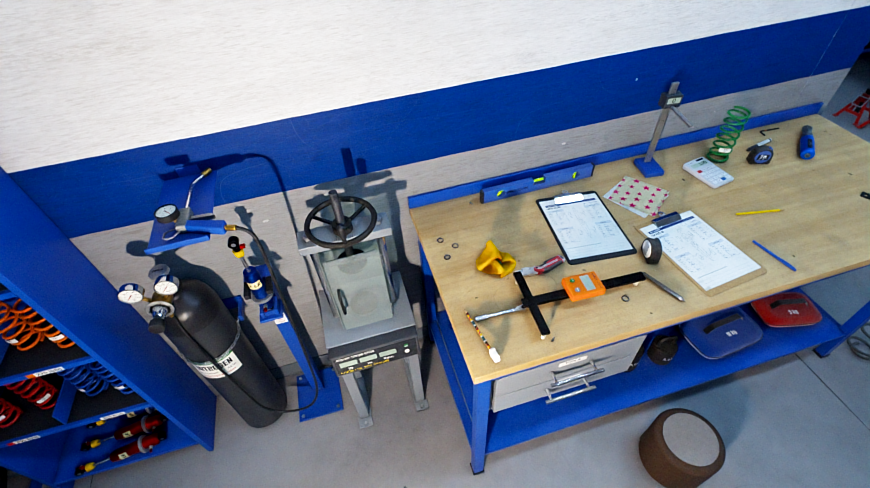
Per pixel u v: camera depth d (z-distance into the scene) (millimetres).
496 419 1737
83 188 1218
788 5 1447
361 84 1233
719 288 1265
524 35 1266
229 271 1576
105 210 1282
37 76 1007
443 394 2029
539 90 1409
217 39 1057
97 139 1139
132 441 1844
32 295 1116
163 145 1197
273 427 1970
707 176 1589
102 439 1830
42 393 1517
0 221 1073
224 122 1200
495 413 1754
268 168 1334
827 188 1531
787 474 1715
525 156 1587
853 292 2273
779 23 1488
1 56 962
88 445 1812
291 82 1176
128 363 1453
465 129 1435
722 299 1242
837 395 1914
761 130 1786
